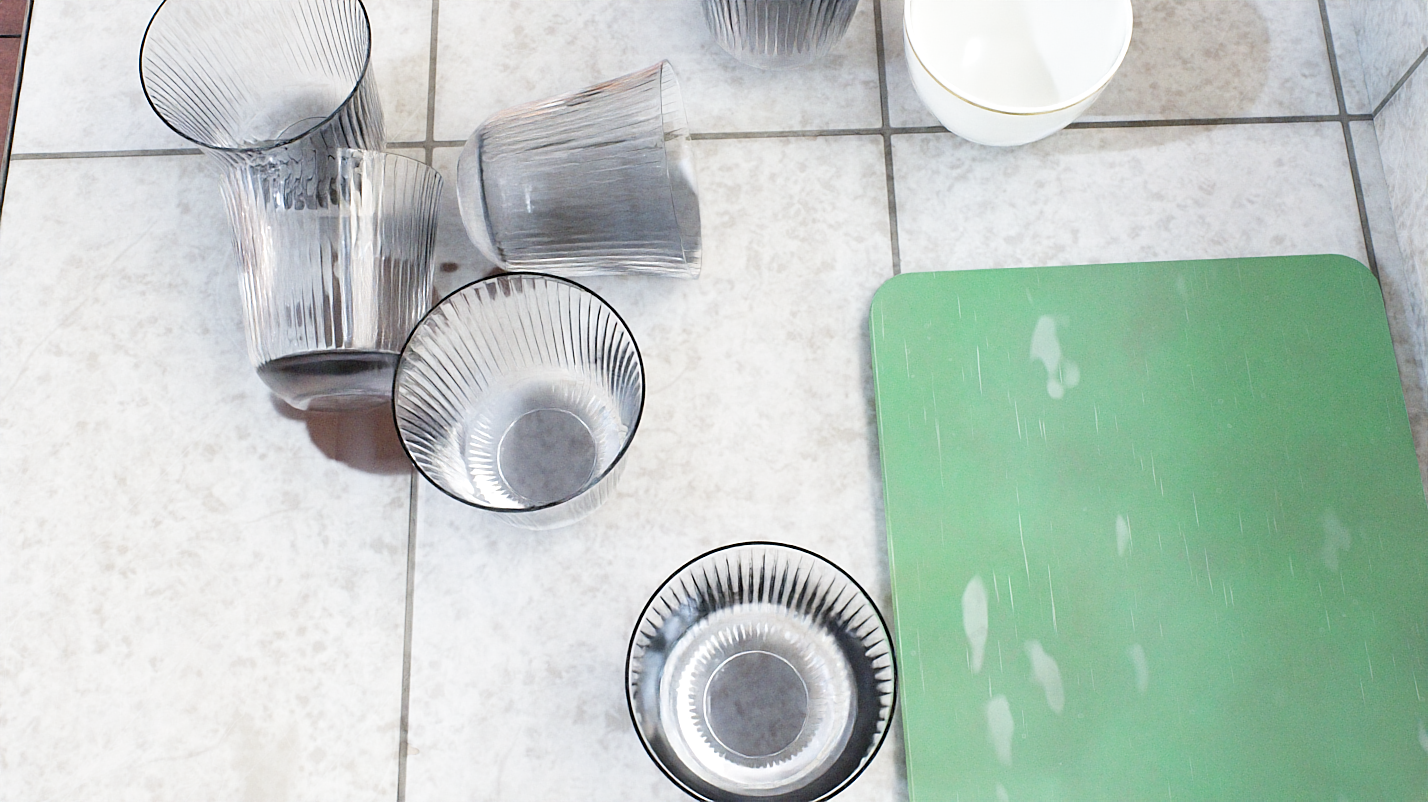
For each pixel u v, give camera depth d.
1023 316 0.576
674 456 0.570
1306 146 0.612
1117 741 0.521
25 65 0.634
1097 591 0.539
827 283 0.594
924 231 0.601
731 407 0.577
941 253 0.598
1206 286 0.579
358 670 0.544
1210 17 0.633
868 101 0.622
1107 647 0.532
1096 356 0.570
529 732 0.536
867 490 0.564
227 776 0.532
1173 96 0.621
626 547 0.558
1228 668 0.529
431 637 0.548
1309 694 0.525
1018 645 0.533
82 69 0.632
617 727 0.536
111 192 0.612
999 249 0.598
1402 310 0.586
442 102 0.624
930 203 0.605
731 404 0.577
